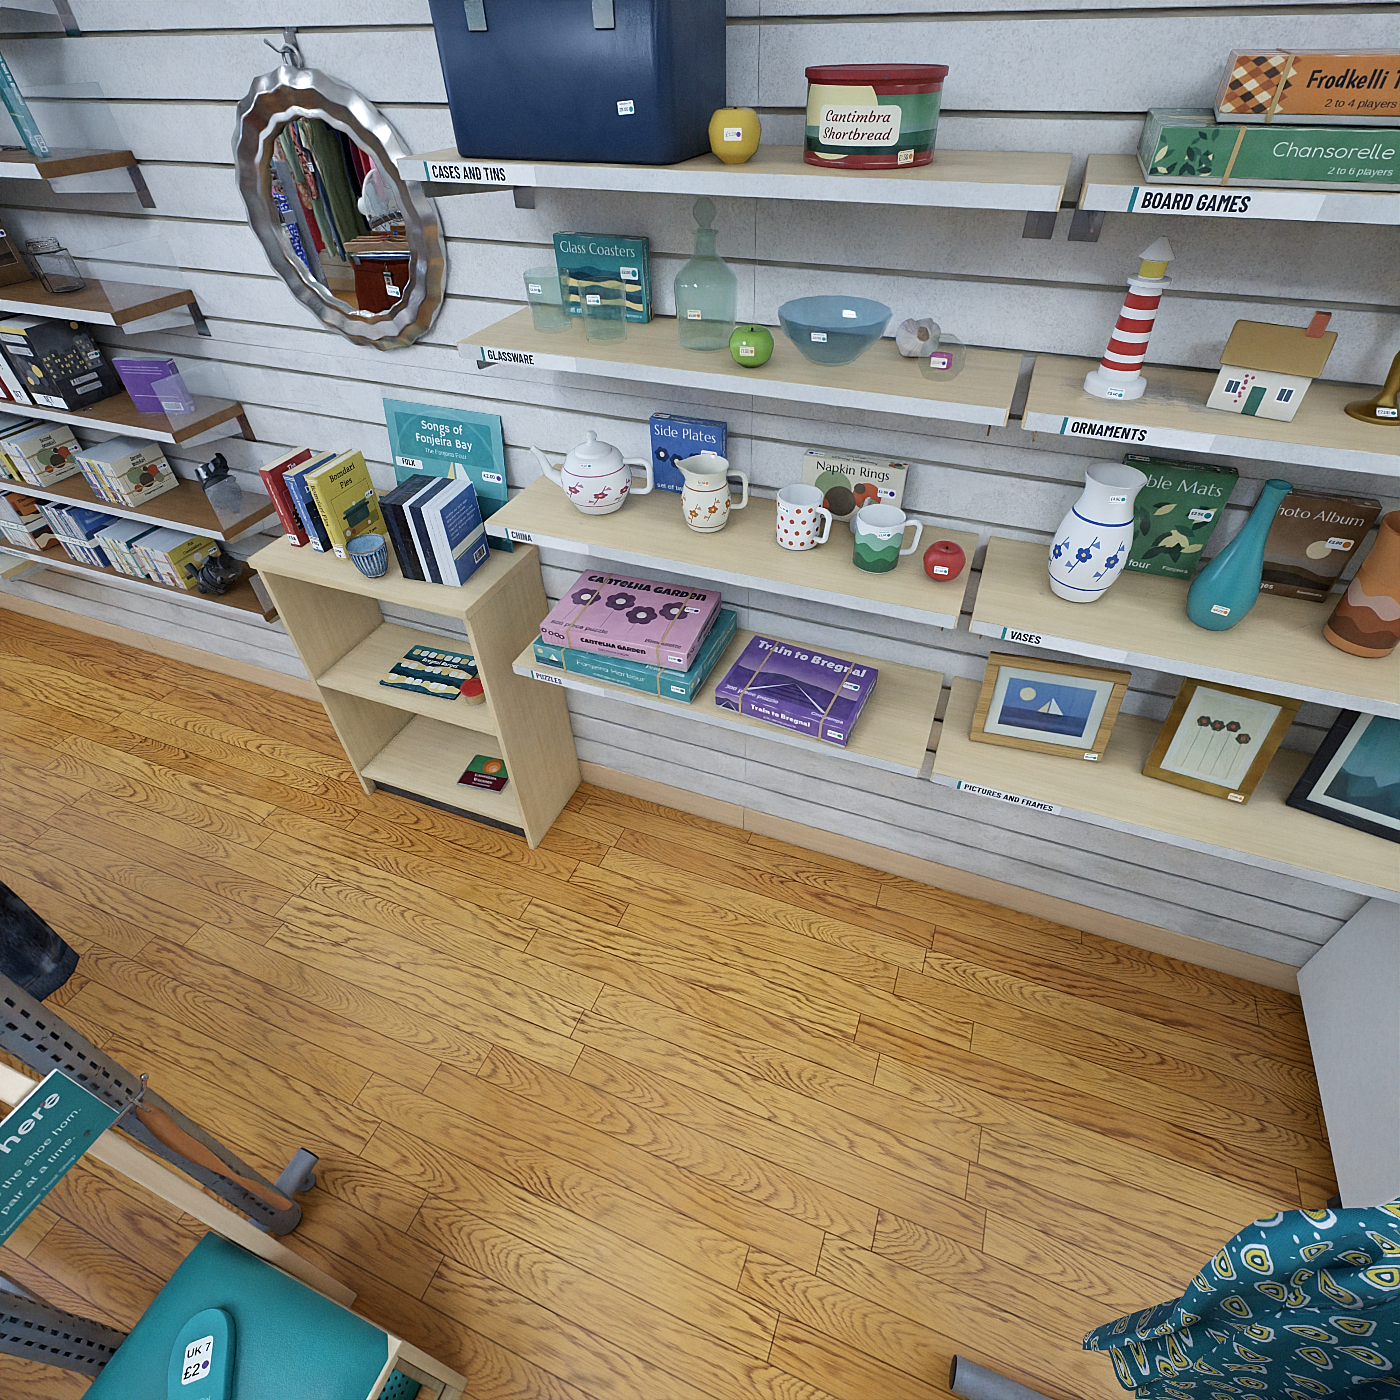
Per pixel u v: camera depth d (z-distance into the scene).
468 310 1.499
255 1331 1.036
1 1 1.330
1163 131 0.789
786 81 1.083
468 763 2.309
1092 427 0.998
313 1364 1.009
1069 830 1.779
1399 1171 1.322
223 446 2.022
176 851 2.210
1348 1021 1.559
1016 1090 1.684
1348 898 1.612
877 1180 1.557
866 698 1.520
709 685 1.606
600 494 1.419
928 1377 1.330
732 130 0.948
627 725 2.139
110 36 1.427
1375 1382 0.541
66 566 2.332
